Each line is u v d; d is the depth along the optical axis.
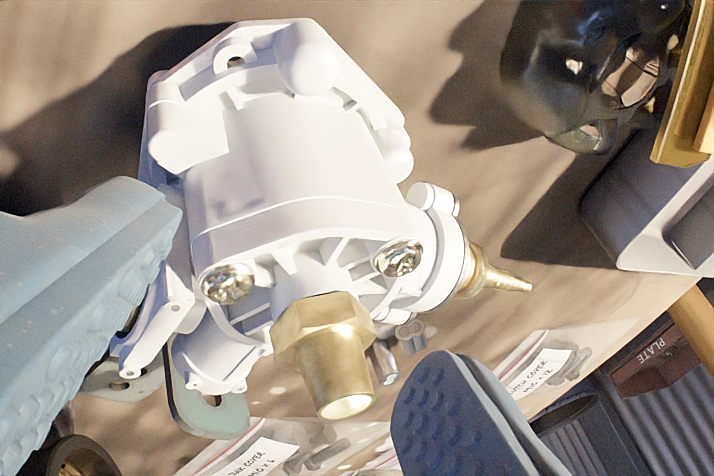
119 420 0.285
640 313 0.439
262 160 0.122
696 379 2.012
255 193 0.116
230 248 0.107
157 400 0.280
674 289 0.430
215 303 0.115
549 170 0.241
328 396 0.101
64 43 0.132
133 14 0.135
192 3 0.138
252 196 0.115
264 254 0.118
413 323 0.296
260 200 0.114
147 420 0.295
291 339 0.108
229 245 0.108
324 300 0.112
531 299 0.332
